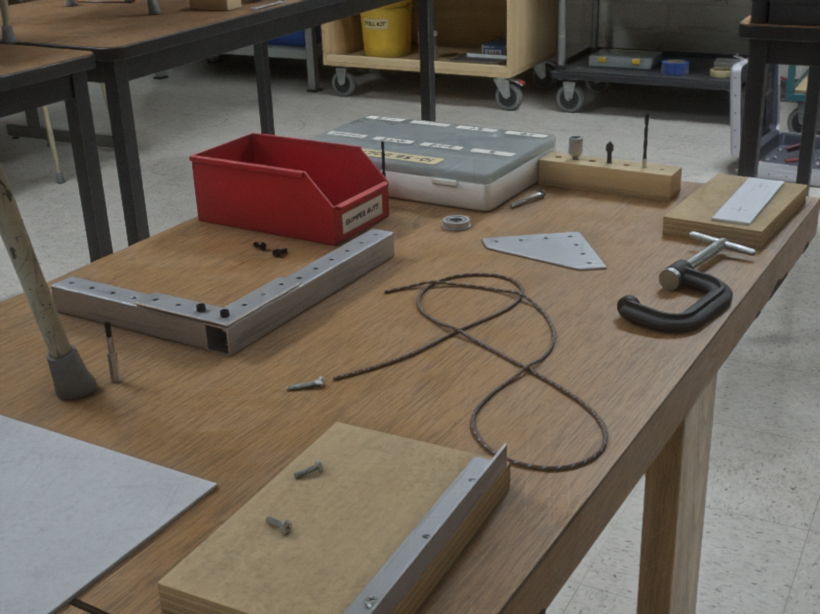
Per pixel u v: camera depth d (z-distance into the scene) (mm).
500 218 1168
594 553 1817
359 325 922
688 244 1075
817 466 2040
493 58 4944
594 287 982
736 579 1742
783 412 2232
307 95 5187
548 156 1276
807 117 3127
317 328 919
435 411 779
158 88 5455
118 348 896
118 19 2598
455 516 607
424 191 1217
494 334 896
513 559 617
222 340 900
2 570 618
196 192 1180
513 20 4576
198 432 763
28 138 4590
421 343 885
